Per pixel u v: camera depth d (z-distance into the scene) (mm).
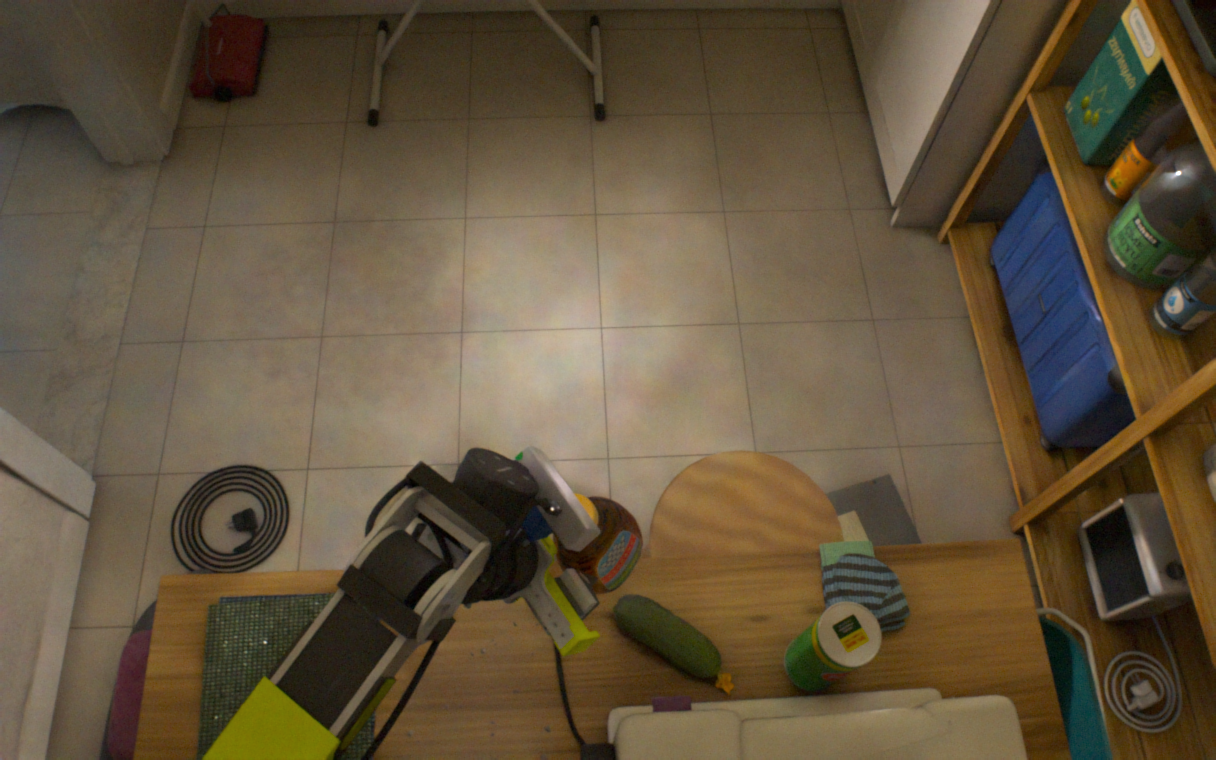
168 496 1920
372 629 608
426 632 617
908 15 2078
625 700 1055
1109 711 1714
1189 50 1374
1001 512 1968
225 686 1040
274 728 587
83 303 2125
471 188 2319
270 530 1891
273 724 588
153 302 2137
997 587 1130
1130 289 1597
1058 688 1645
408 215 2274
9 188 2278
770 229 2291
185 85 2451
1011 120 1884
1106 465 1588
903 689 1070
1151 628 1790
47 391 2017
